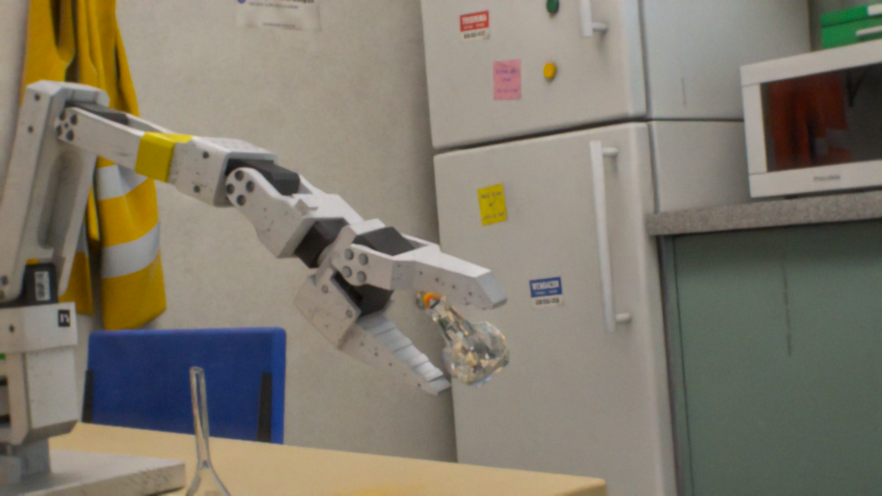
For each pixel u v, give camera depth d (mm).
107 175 2272
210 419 1543
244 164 744
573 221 2430
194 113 2515
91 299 2260
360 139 2780
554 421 2499
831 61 2241
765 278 2174
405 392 2825
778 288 2156
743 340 2215
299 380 2644
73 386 854
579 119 2403
